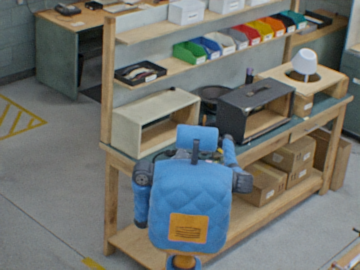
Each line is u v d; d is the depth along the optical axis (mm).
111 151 4306
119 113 4174
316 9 7219
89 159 5907
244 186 3414
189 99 4413
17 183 5490
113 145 4302
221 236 3389
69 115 6593
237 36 4852
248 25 4975
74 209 5240
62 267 4630
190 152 4324
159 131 4499
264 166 5380
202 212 3324
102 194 5451
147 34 4110
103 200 5379
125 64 4252
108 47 4042
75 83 6797
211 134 3349
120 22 4081
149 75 4241
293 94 4691
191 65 4441
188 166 3397
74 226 5050
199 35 4686
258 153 4595
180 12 4261
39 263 4645
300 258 4912
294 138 4861
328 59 6728
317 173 5670
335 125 5357
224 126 4476
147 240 4711
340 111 5303
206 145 3352
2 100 6768
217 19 4767
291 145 5368
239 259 4856
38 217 5110
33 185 5484
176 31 4492
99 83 7284
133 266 4702
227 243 4785
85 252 4794
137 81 4088
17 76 7163
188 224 3352
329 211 5474
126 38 4026
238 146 4438
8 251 4727
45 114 6574
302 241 5095
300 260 4891
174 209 3325
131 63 4289
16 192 5376
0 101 6745
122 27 4109
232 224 4951
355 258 3447
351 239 5156
